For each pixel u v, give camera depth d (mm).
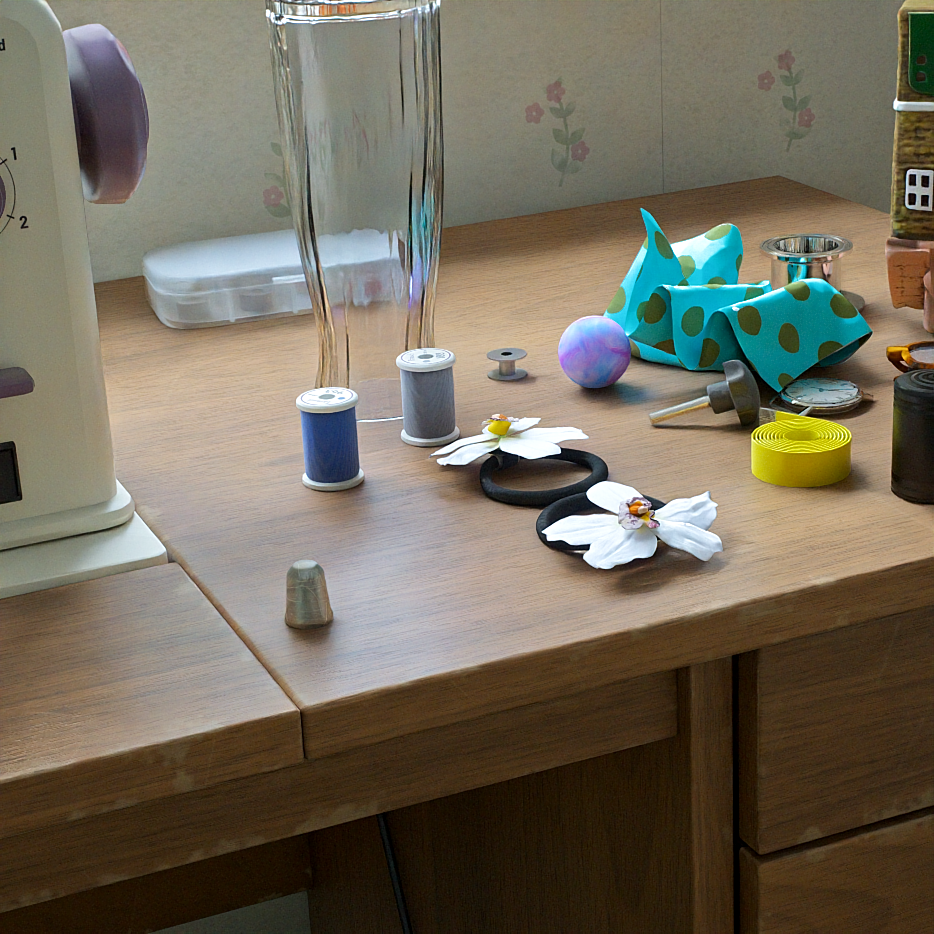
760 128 1472
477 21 1363
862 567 837
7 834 716
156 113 1296
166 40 1285
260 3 1301
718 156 1466
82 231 873
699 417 1010
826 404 999
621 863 957
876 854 907
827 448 917
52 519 894
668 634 801
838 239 1168
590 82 1408
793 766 873
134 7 1271
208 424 1036
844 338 1045
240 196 1335
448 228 1371
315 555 876
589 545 859
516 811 1067
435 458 976
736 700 908
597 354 1036
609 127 1425
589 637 790
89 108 872
